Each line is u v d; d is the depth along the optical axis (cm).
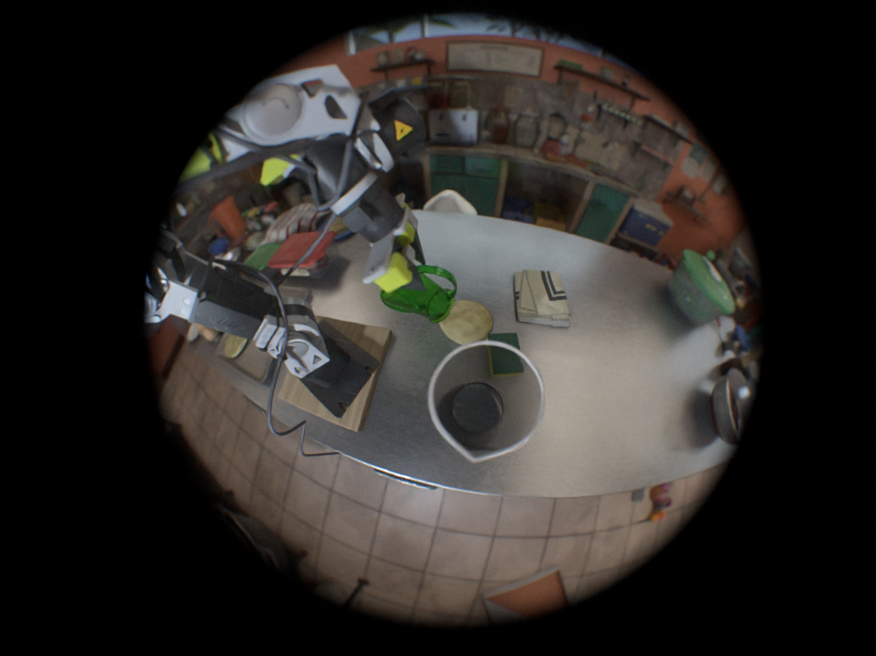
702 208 114.5
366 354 34.6
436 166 141.8
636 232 143.7
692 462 20.8
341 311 42.8
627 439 27.2
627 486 22.2
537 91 101.8
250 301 16.0
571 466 26.1
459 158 132.9
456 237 56.8
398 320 41.5
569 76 80.3
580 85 83.9
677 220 145.5
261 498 69.1
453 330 39.1
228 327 13.6
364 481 88.7
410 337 39.5
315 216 59.5
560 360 36.7
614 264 53.3
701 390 29.6
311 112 7.3
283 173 10.3
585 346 38.2
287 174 10.6
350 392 30.8
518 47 69.0
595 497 79.0
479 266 50.1
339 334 36.7
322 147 10.7
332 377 30.8
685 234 152.4
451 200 100.8
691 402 28.6
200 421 86.0
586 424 29.8
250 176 142.5
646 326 40.8
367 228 17.9
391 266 16.2
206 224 111.0
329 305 43.7
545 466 26.6
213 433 84.4
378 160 14.5
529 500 83.6
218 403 99.3
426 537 72.6
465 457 28.0
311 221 59.1
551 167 120.8
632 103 76.0
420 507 82.7
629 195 114.2
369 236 18.9
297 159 10.3
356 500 81.8
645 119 82.1
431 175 149.1
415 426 30.6
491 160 129.6
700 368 32.9
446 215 63.9
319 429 29.1
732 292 34.9
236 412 98.9
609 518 69.0
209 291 11.0
